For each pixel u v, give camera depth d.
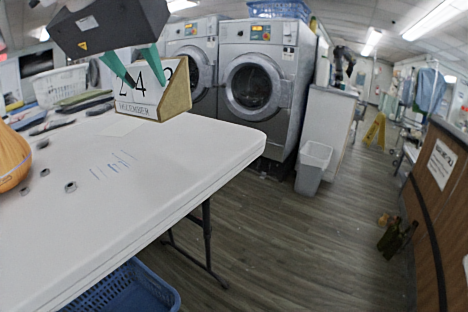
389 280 0.808
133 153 0.401
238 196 1.610
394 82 5.949
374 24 2.578
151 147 0.430
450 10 0.635
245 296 0.861
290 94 1.349
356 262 0.988
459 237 0.435
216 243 1.179
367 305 0.707
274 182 1.804
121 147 0.426
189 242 1.172
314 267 1.001
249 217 1.398
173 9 3.318
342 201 1.552
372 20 2.411
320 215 1.408
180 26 1.680
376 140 3.075
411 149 1.657
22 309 0.084
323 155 1.700
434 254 0.593
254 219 1.381
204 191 0.340
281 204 1.531
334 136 1.631
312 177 1.510
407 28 1.964
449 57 1.944
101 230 0.210
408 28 1.940
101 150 0.409
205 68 1.670
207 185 0.342
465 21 0.599
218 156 0.403
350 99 1.419
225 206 1.497
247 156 0.448
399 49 3.580
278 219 1.381
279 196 1.622
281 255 1.098
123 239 0.211
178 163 0.371
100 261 0.185
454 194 0.593
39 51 3.399
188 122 0.592
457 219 0.502
